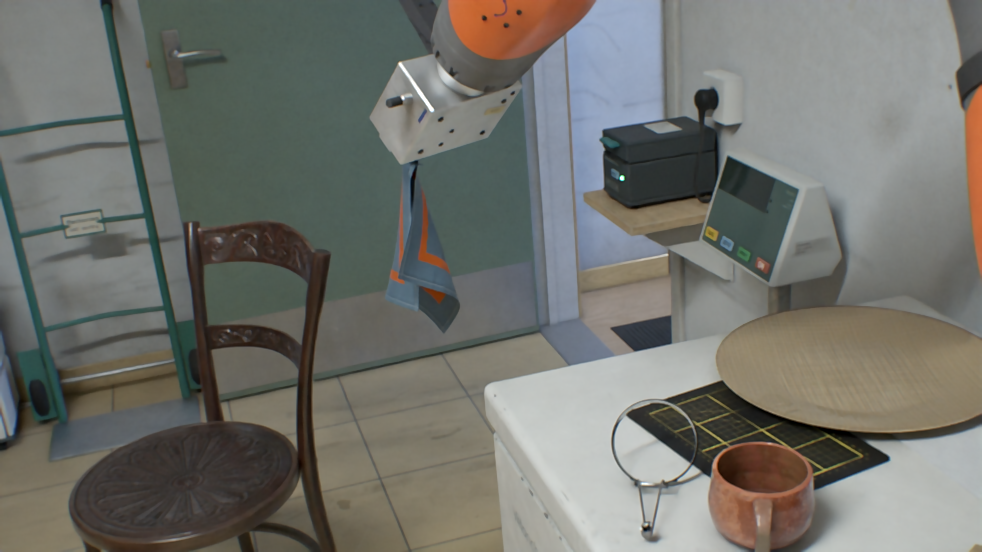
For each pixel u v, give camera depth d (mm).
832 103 1742
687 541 1051
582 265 3795
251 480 1968
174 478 2012
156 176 3271
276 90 3009
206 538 1827
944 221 1535
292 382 3317
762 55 1918
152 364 3309
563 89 3326
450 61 1026
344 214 3192
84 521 1885
